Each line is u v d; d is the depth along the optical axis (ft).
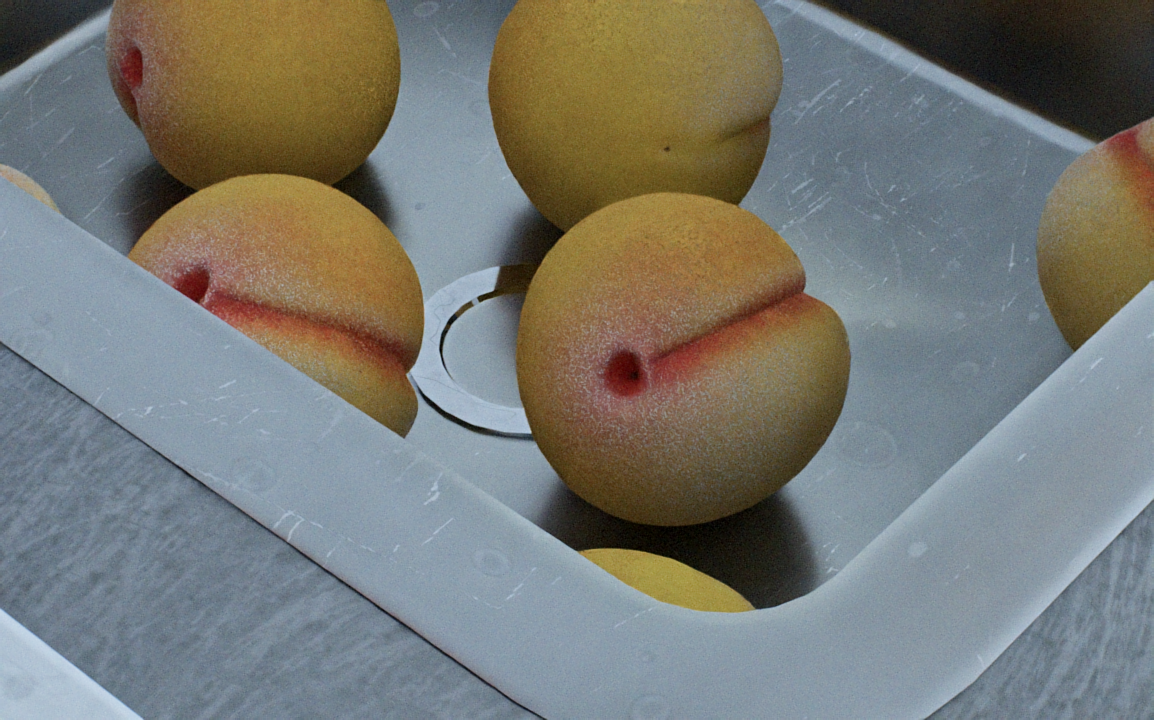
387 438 1.202
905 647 1.115
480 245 2.142
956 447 1.980
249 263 1.785
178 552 1.156
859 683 1.101
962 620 1.127
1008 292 2.109
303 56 2.030
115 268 1.285
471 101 2.281
